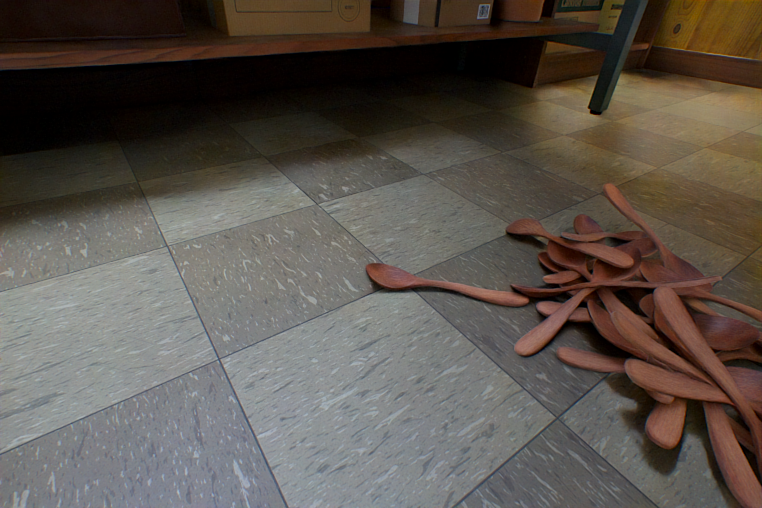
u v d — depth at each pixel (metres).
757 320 0.434
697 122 1.121
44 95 0.913
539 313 0.465
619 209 0.570
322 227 0.596
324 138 0.899
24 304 0.440
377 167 0.782
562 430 0.346
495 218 0.640
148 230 0.569
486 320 0.452
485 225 0.621
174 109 1.021
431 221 0.624
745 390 0.385
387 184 0.723
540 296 0.463
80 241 0.540
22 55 0.475
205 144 0.840
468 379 0.385
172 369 0.379
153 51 0.544
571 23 1.077
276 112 1.038
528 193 0.718
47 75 0.900
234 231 0.577
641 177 0.797
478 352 0.413
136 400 0.351
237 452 0.318
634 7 0.987
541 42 1.300
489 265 0.537
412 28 0.851
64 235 0.550
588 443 0.337
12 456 0.309
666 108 1.232
